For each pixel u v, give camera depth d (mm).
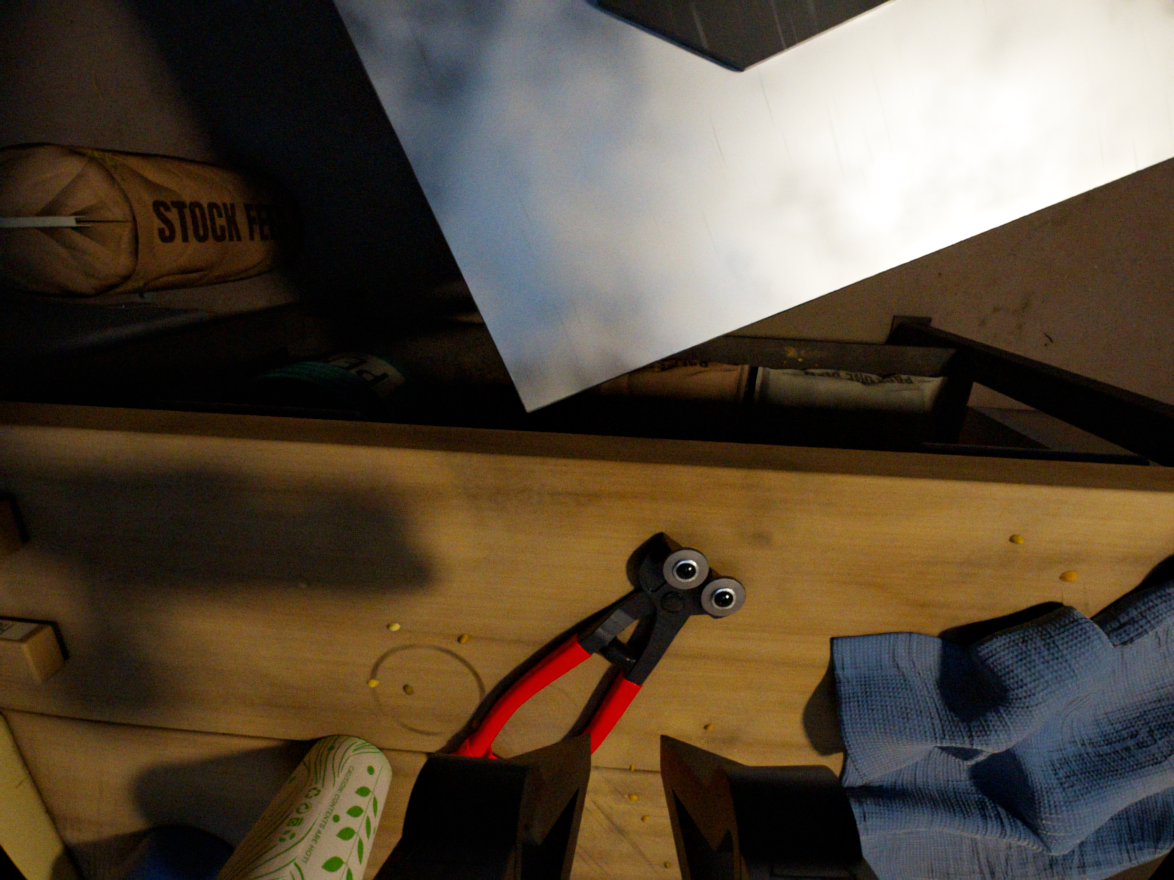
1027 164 305
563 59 302
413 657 308
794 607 283
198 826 368
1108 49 284
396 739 330
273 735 335
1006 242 1045
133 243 710
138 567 299
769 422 922
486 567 286
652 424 902
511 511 274
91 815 372
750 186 317
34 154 666
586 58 301
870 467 269
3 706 343
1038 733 283
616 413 900
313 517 282
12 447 279
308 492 277
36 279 700
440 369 962
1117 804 265
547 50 301
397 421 851
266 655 314
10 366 759
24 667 300
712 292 338
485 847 89
